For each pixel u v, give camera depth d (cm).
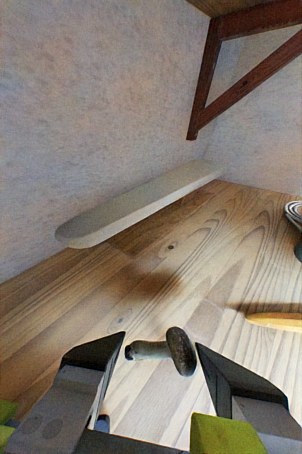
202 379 14.0
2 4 9.5
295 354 15.3
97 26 13.1
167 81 21.5
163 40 17.6
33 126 14.2
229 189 45.0
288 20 17.1
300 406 12.6
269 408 5.9
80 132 17.5
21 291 21.2
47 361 15.3
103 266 24.2
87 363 7.1
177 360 9.4
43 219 21.1
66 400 5.7
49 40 11.7
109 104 17.8
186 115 29.2
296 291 20.3
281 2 16.5
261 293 20.2
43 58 12.1
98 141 19.7
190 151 39.6
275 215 34.1
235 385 6.5
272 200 39.4
